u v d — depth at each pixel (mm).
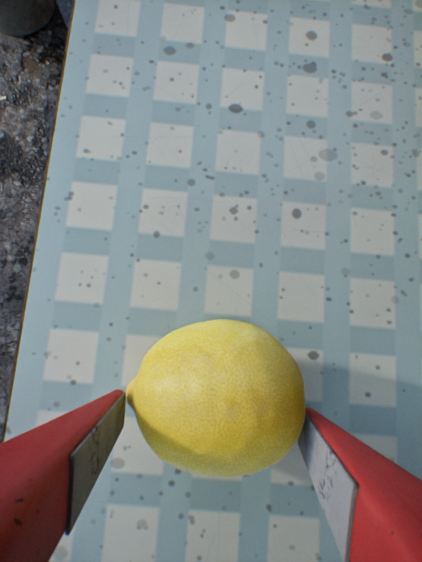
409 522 79
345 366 188
